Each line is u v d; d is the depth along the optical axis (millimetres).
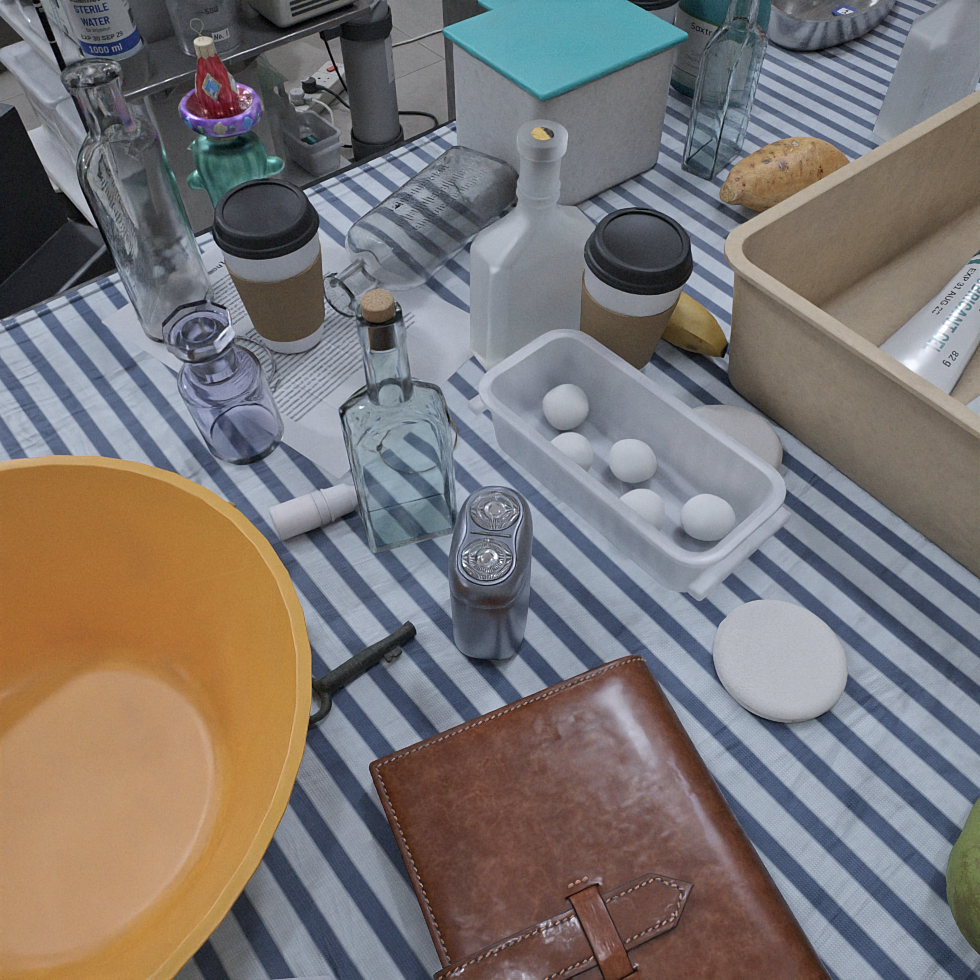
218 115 578
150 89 1327
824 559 511
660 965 366
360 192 730
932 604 493
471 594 412
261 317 580
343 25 1660
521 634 465
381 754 444
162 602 453
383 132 1836
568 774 414
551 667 472
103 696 460
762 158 678
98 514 436
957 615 489
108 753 442
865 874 408
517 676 469
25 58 1773
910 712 455
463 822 401
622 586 501
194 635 451
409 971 385
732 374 581
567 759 418
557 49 648
